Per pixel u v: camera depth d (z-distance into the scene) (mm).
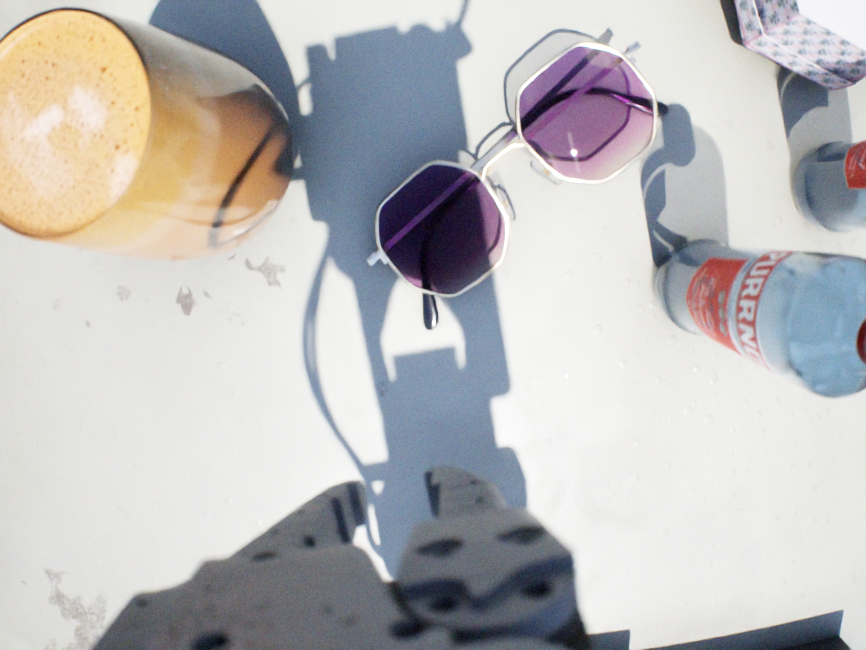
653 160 252
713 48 244
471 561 67
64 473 280
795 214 253
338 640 56
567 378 266
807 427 267
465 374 267
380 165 255
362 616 59
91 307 267
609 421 268
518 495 274
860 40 189
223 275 263
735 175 251
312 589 66
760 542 276
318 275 262
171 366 270
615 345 263
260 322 266
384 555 280
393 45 248
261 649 56
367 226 259
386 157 255
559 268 259
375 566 71
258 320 266
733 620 282
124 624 75
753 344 170
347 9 246
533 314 262
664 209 254
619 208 255
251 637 58
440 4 245
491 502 114
